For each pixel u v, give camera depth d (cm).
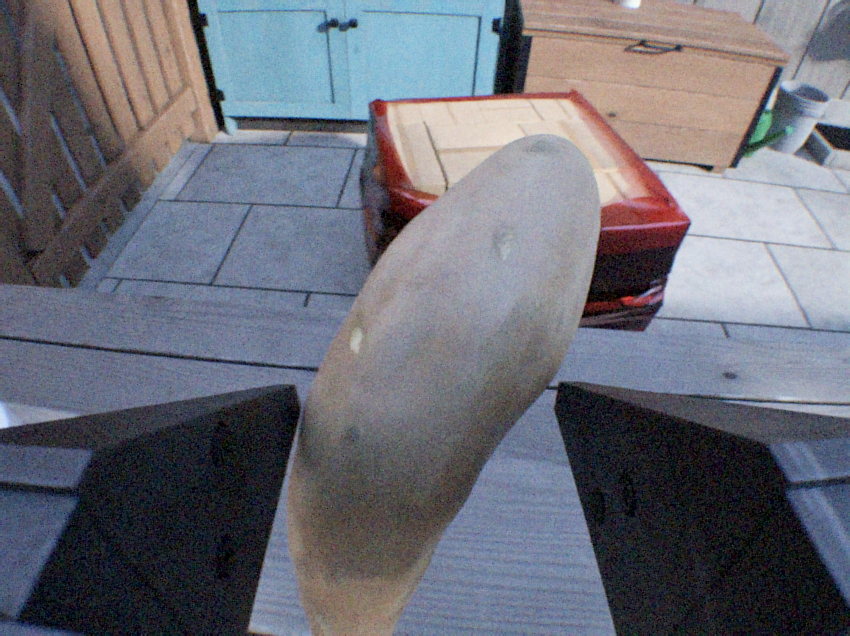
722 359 75.7
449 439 11.4
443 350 11.2
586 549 27.2
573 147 12.8
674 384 72.4
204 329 77.1
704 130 182.1
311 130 206.4
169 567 6.6
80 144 129.1
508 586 25.8
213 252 154.5
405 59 175.8
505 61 224.5
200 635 7.3
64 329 76.1
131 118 151.4
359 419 11.6
